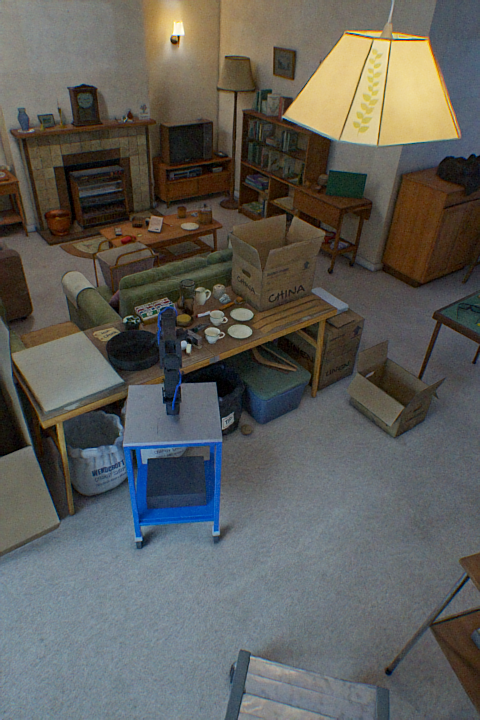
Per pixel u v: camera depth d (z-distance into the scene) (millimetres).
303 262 2942
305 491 2852
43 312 4170
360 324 3414
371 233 4909
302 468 2984
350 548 2581
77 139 5048
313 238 2832
